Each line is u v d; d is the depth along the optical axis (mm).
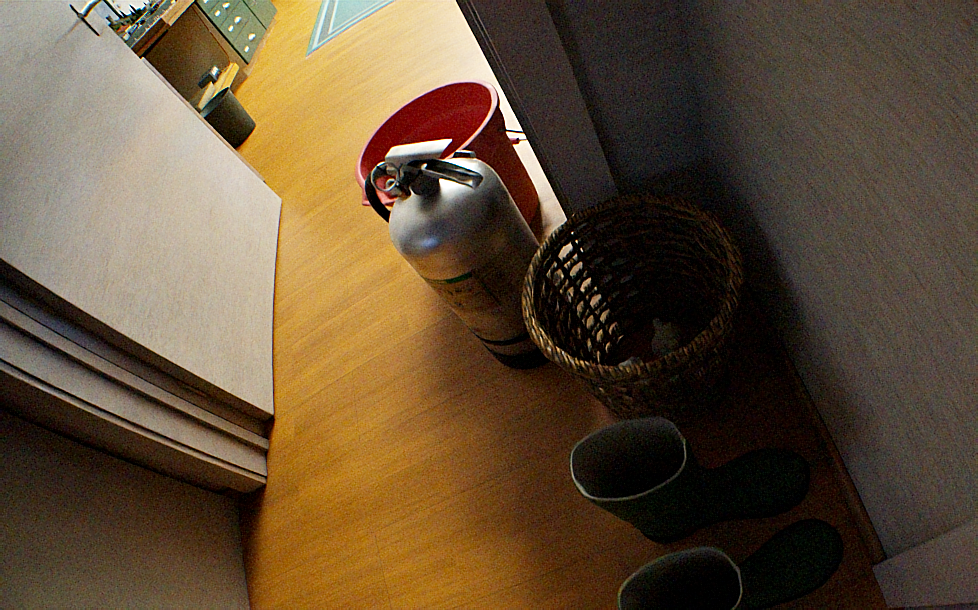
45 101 418
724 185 742
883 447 581
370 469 1005
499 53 472
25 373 452
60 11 372
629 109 624
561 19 469
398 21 1769
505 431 963
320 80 1742
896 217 340
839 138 358
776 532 816
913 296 372
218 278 1016
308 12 2364
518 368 982
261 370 1110
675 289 876
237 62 2047
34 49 336
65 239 526
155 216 802
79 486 610
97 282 612
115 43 606
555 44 485
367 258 1203
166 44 1631
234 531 1023
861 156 342
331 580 950
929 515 510
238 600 951
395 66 1573
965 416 365
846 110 324
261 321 1165
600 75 560
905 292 382
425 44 1584
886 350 468
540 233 1094
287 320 1213
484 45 520
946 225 284
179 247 880
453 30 1574
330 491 1012
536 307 698
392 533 951
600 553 862
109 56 594
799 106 389
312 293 1219
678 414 797
